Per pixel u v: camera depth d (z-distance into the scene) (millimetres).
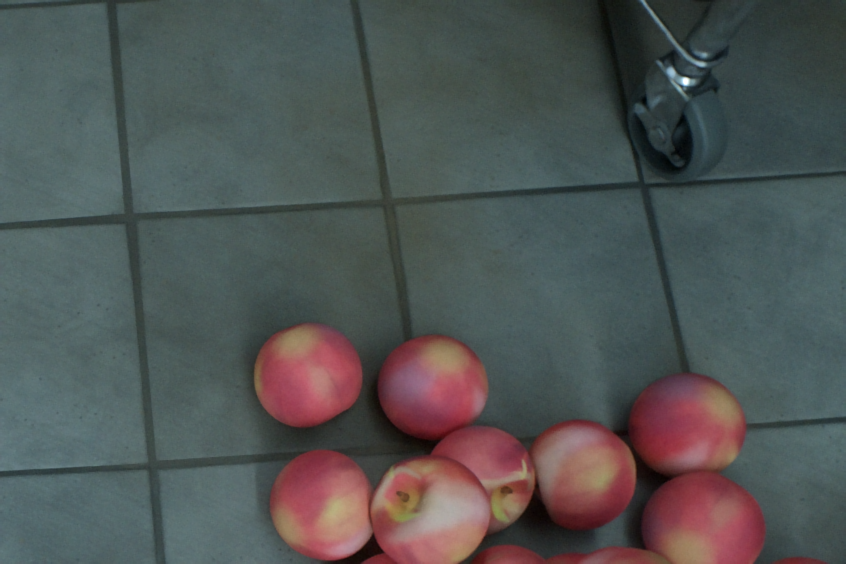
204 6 1064
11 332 978
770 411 949
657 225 998
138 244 999
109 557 923
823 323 970
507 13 1057
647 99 968
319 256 993
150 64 1048
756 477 934
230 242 998
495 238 995
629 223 997
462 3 1061
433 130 1026
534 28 1052
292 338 902
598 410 952
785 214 998
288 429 951
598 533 923
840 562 914
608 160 1015
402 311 979
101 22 1061
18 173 1020
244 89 1039
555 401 954
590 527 883
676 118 948
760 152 1014
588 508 866
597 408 952
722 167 1011
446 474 818
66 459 946
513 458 865
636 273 985
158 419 955
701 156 948
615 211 1001
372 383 961
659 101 957
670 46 1045
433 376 889
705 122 934
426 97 1035
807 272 982
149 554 923
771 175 1010
